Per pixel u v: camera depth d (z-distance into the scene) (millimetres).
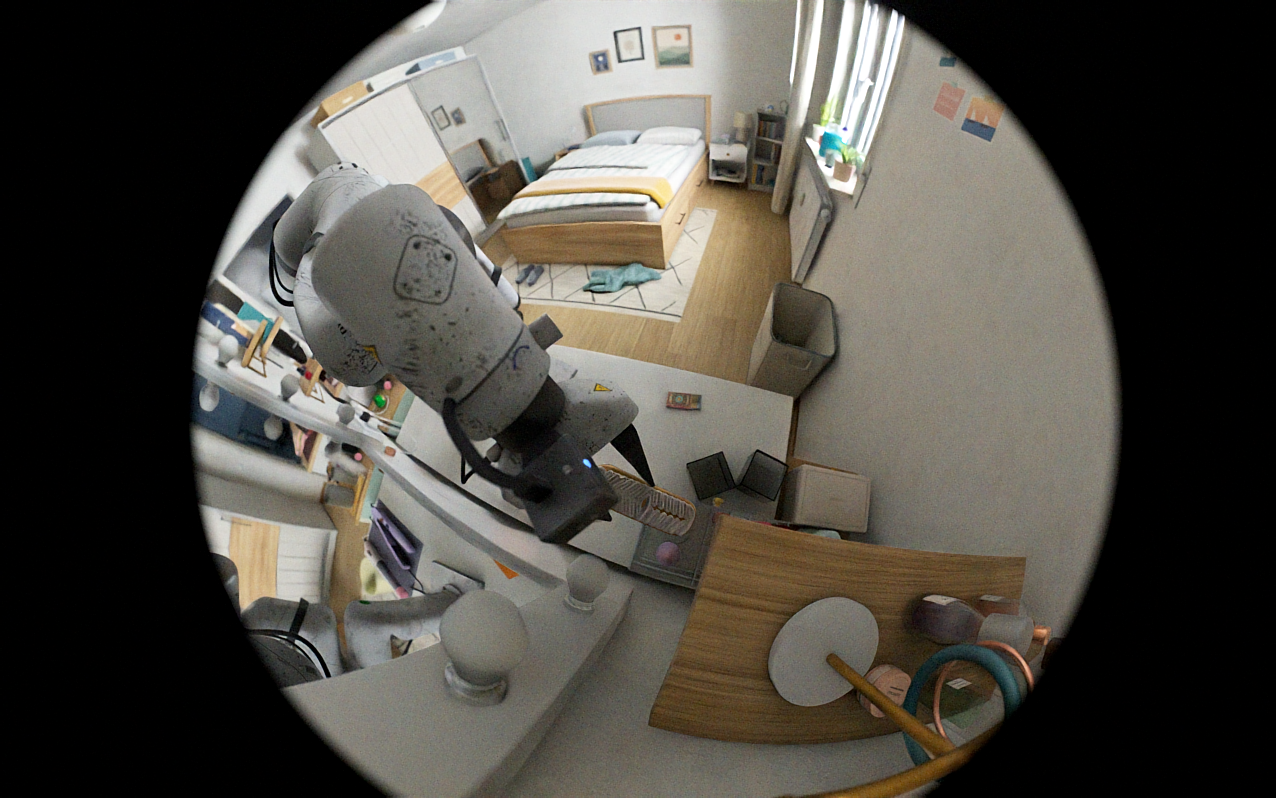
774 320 1300
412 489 339
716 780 66
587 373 692
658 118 1902
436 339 88
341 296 55
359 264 53
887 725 77
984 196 165
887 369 578
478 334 103
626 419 200
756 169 2115
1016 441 168
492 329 109
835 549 150
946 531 271
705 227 2052
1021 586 83
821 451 928
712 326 1628
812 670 110
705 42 1004
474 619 77
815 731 94
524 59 1187
